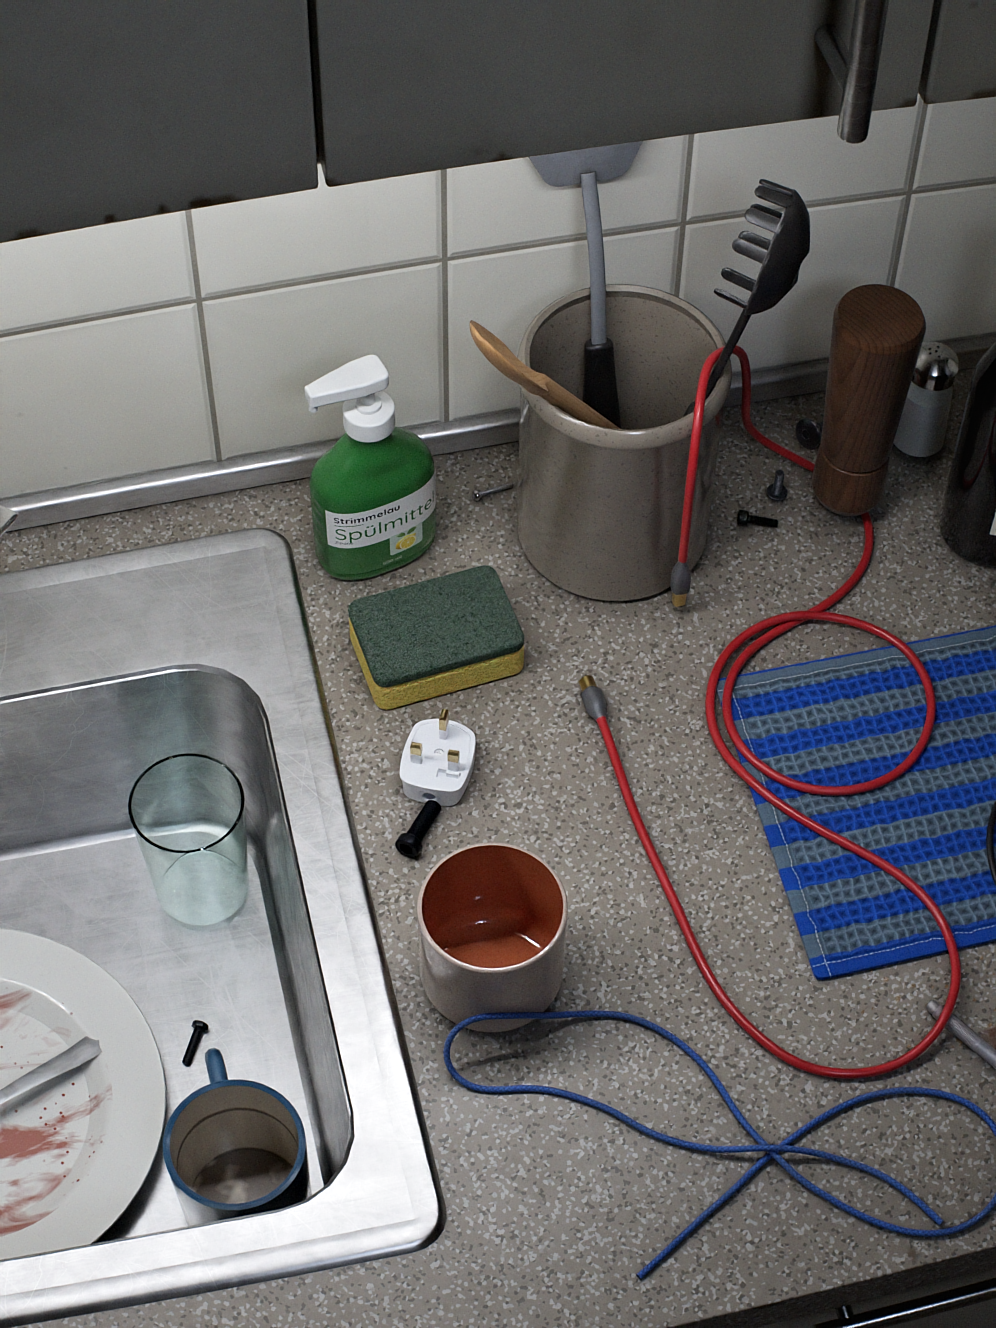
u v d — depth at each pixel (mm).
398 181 1301
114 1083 1373
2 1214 1332
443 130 850
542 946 1278
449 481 1480
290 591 1422
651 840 1322
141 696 1402
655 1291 1159
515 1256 1171
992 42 871
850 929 1283
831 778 1343
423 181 1305
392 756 1355
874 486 1421
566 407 1311
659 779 1346
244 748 1430
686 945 1281
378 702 1369
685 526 1341
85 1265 1162
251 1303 1154
